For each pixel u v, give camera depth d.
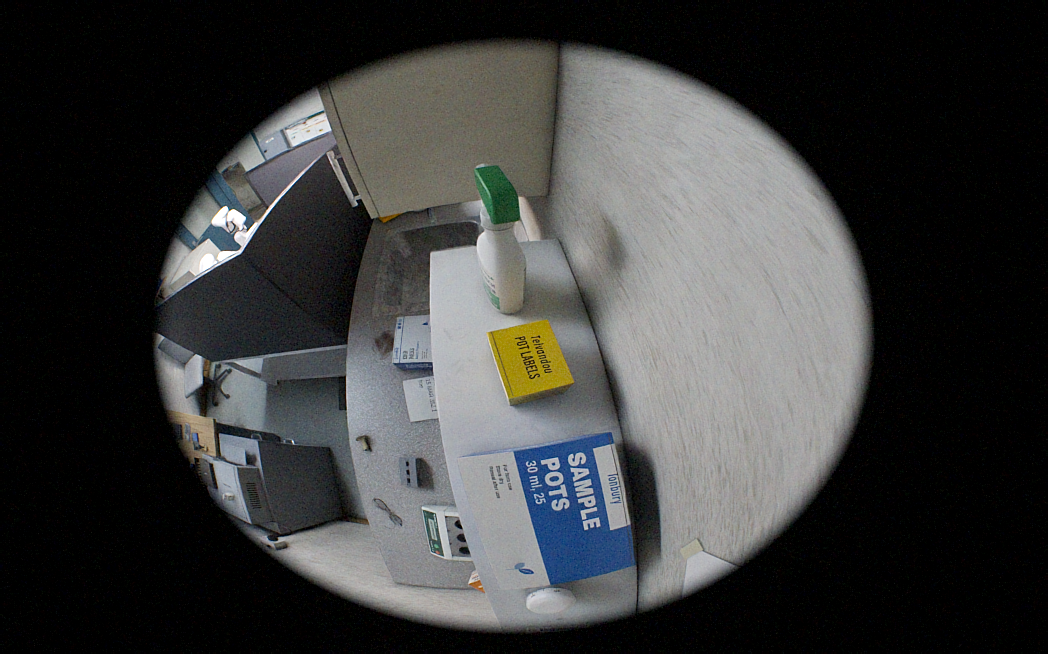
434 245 1.268
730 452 0.131
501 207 0.226
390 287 1.060
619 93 0.131
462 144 0.335
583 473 0.226
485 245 0.314
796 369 0.084
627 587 0.202
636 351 0.280
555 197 0.440
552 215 0.491
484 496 0.217
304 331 0.903
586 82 0.160
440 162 0.365
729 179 0.095
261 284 0.574
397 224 1.169
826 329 0.063
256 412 1.580
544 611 0.153
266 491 0.736
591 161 0.256
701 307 0.164
